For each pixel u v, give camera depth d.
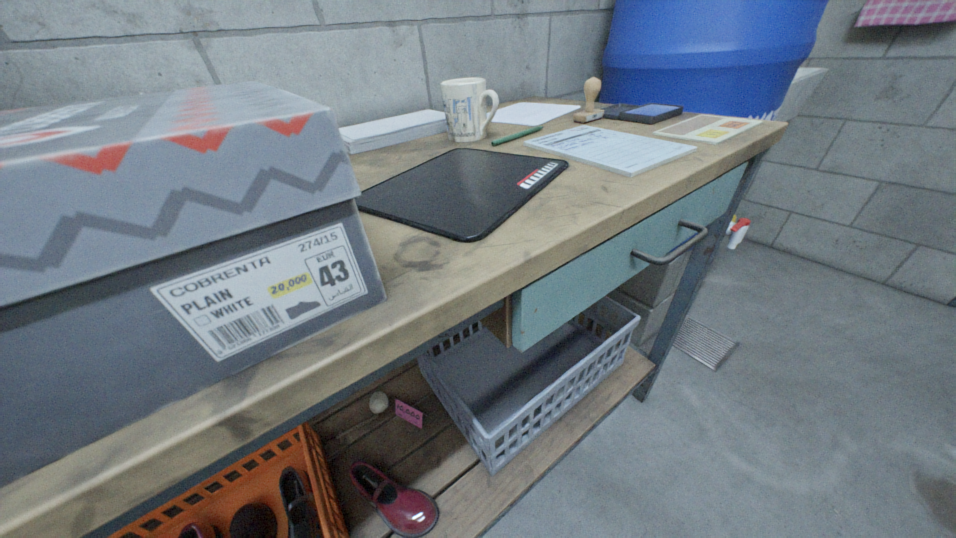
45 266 0.122
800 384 1.045
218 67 0.534
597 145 0.484
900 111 1.170
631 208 0.336
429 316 0.229
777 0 0.630
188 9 0.486
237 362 0.188
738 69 0.696
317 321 0.208
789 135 1.433
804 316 1.273
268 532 0.630
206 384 0.183
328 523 0.539
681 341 1.216
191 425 0.166
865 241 1.374
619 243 0.363
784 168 1.492
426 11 0.677
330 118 0.157
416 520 0.626
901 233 1.284
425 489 0.702
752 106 0.748
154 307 0.151
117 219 0.128
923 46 1.081
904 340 1.150
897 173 1.232
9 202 0.110
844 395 1.005
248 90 0.265
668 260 0.371
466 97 0.531
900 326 1.200
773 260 1.572
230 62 0.539
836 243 1.450
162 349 0.161
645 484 0.851
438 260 0.274
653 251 0.438
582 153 0.458
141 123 0.155
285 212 0.163
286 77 0.591
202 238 0.147
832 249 1.469
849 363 1.093
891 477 0.824
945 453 0.858
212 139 0.134
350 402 0.892
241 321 0.178
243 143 0.141
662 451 0.913
